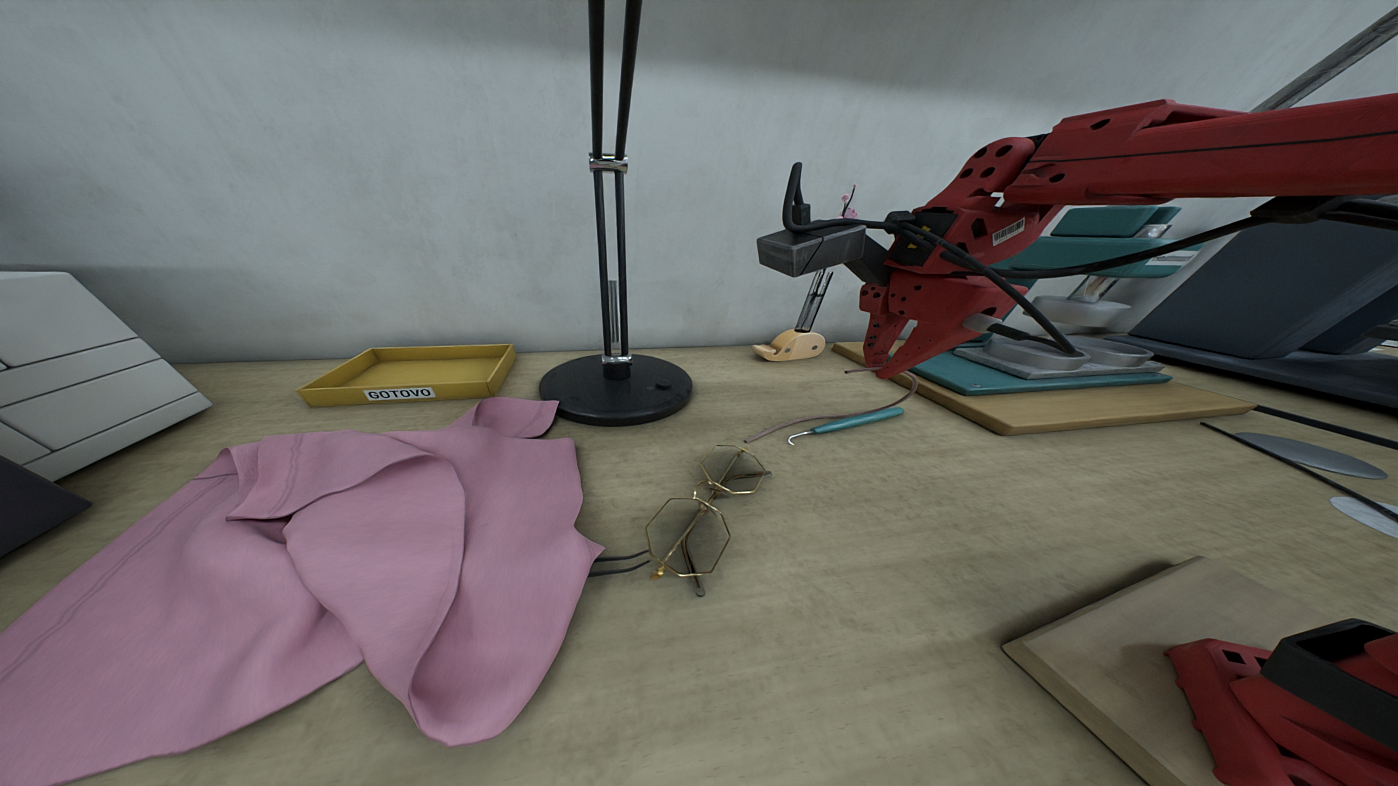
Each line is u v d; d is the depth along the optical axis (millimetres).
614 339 337
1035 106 363
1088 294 331
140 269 330
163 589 152
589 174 338
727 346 498
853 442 277
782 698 124
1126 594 150
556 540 159
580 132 316
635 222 374
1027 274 152
